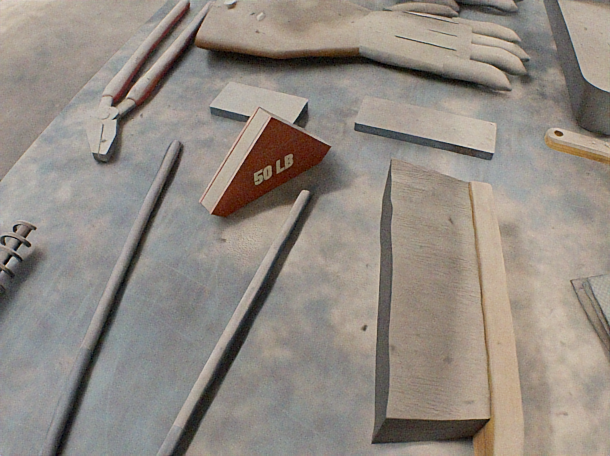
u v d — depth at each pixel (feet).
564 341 1.154
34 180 1.466
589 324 1.183
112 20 3.665
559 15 1.933
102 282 1.241
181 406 1.047
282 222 1.376
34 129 2.840
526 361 1.122
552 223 1.390
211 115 1.662
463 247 1.174
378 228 1.368
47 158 1.528
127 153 1.542
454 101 1.737
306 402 1.061
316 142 1.453
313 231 1.358
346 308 1.210
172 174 1.486
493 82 1.701
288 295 1.231
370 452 0.994
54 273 1.254
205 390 1.049
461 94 1.765
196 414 1.037
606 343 1.135
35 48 3.435
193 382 1.083
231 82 1.729
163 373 1.094
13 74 3.224
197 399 1.031
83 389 1.060
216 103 1.652
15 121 2.891
